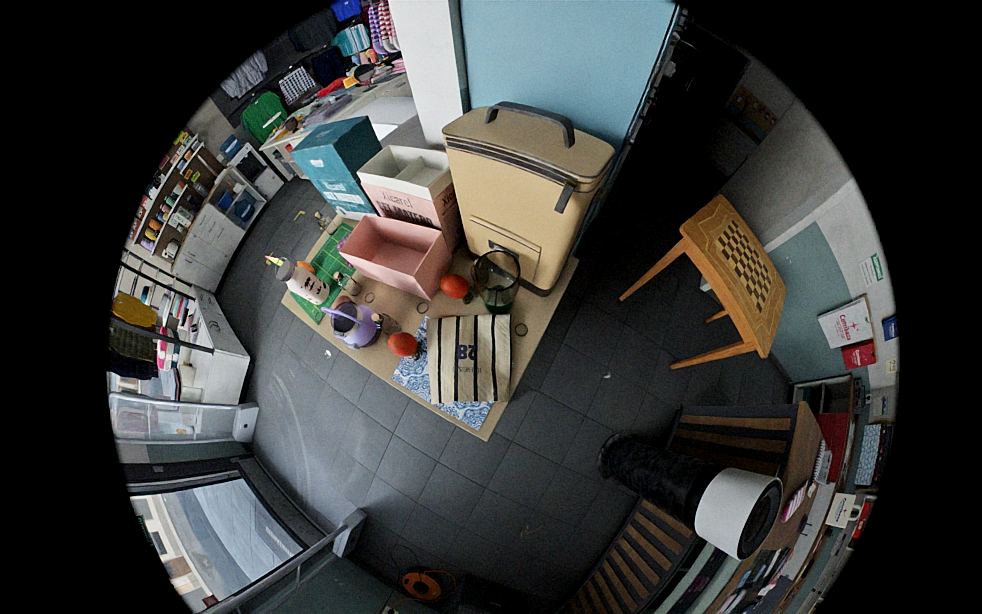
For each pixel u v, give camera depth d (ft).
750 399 4.125
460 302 1.863
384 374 1.786
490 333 1.779
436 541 3.802
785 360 3.759
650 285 4.507
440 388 1.670
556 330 4.361
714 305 4.467
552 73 0.589
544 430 4.116
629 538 3.181
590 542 3.780
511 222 1.187
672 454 2.518
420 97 0.874
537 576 3.674
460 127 0.742
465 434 4.110
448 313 1.851
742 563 1.018
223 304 4.627
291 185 5.308
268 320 4.466
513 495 3.952
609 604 2.368
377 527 3.818
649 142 5.434
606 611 2.280
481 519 3.882
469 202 1.187
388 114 2.371
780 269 2.298
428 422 4.138
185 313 2.865
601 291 4.474
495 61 0.582
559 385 4.223
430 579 3.421
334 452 4.034
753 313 1.975
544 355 4.298
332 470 3.977
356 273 1.917
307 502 3.838
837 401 2.051
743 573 0.917
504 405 1.752
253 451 3.961
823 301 1.618
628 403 4.168
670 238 4.713
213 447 2.692
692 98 5.668
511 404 4.181
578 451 4.057
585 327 4.369
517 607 3.009
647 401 4.169
